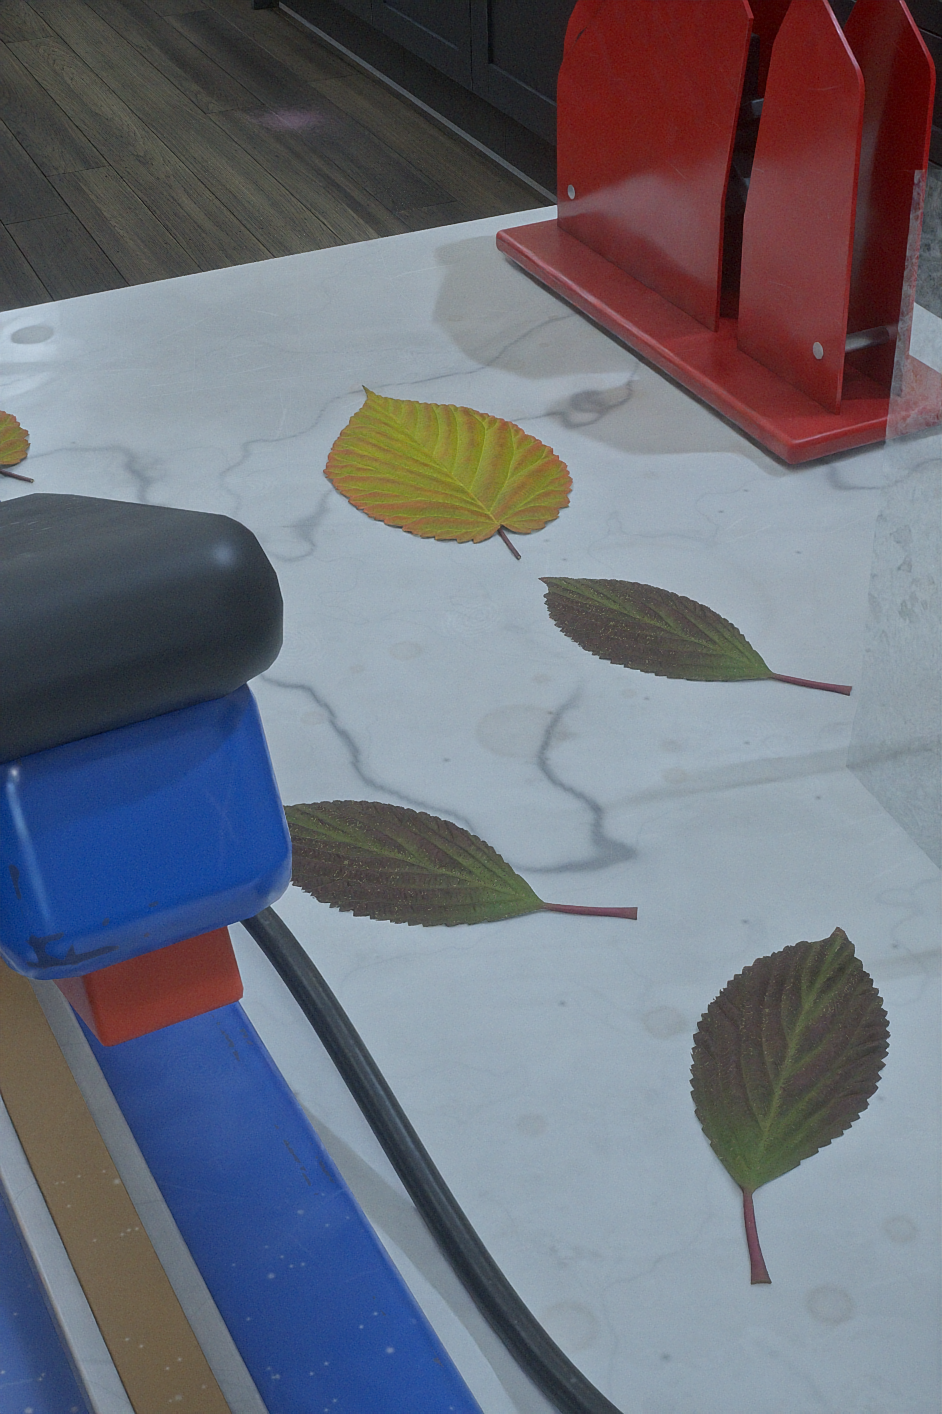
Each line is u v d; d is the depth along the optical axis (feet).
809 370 2.004
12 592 0.479
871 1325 1.110
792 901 1.420
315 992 1.238
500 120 11.351
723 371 2.077
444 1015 1.332
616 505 1.918
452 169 11.450
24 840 0.504
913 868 1.447
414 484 1.935
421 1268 1.153
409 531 1.886
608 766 1.563
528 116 10.477
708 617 1.735
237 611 0.499
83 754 0.507
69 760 0.505
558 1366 1.058
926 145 1.856
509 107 10.677
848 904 1.416
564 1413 1.043
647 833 1.491
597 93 2.247
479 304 2.339
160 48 13.757
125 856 0.514
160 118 12.417
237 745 0.525
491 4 10.592
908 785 1.532
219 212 10.962
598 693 1.649
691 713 1.621
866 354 2.047
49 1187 0.953
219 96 12.768
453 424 2.045
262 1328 0.927
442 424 2.049
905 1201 1.185
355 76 13.049
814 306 1.962
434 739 1.600
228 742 0.523
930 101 1.831
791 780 1.541
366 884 1.436
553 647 1.709
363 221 10.779
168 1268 0.918
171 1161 1.016
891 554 1.827
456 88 11.838
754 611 1.750
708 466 1.981
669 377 2.157
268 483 1.975
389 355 2.224
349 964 1.377
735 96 1.983
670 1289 1.136
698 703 1.633
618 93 2.202
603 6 2.176
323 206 10.993
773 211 1.980
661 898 1.427
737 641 1.698
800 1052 1.281
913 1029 1.308
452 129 12.055
